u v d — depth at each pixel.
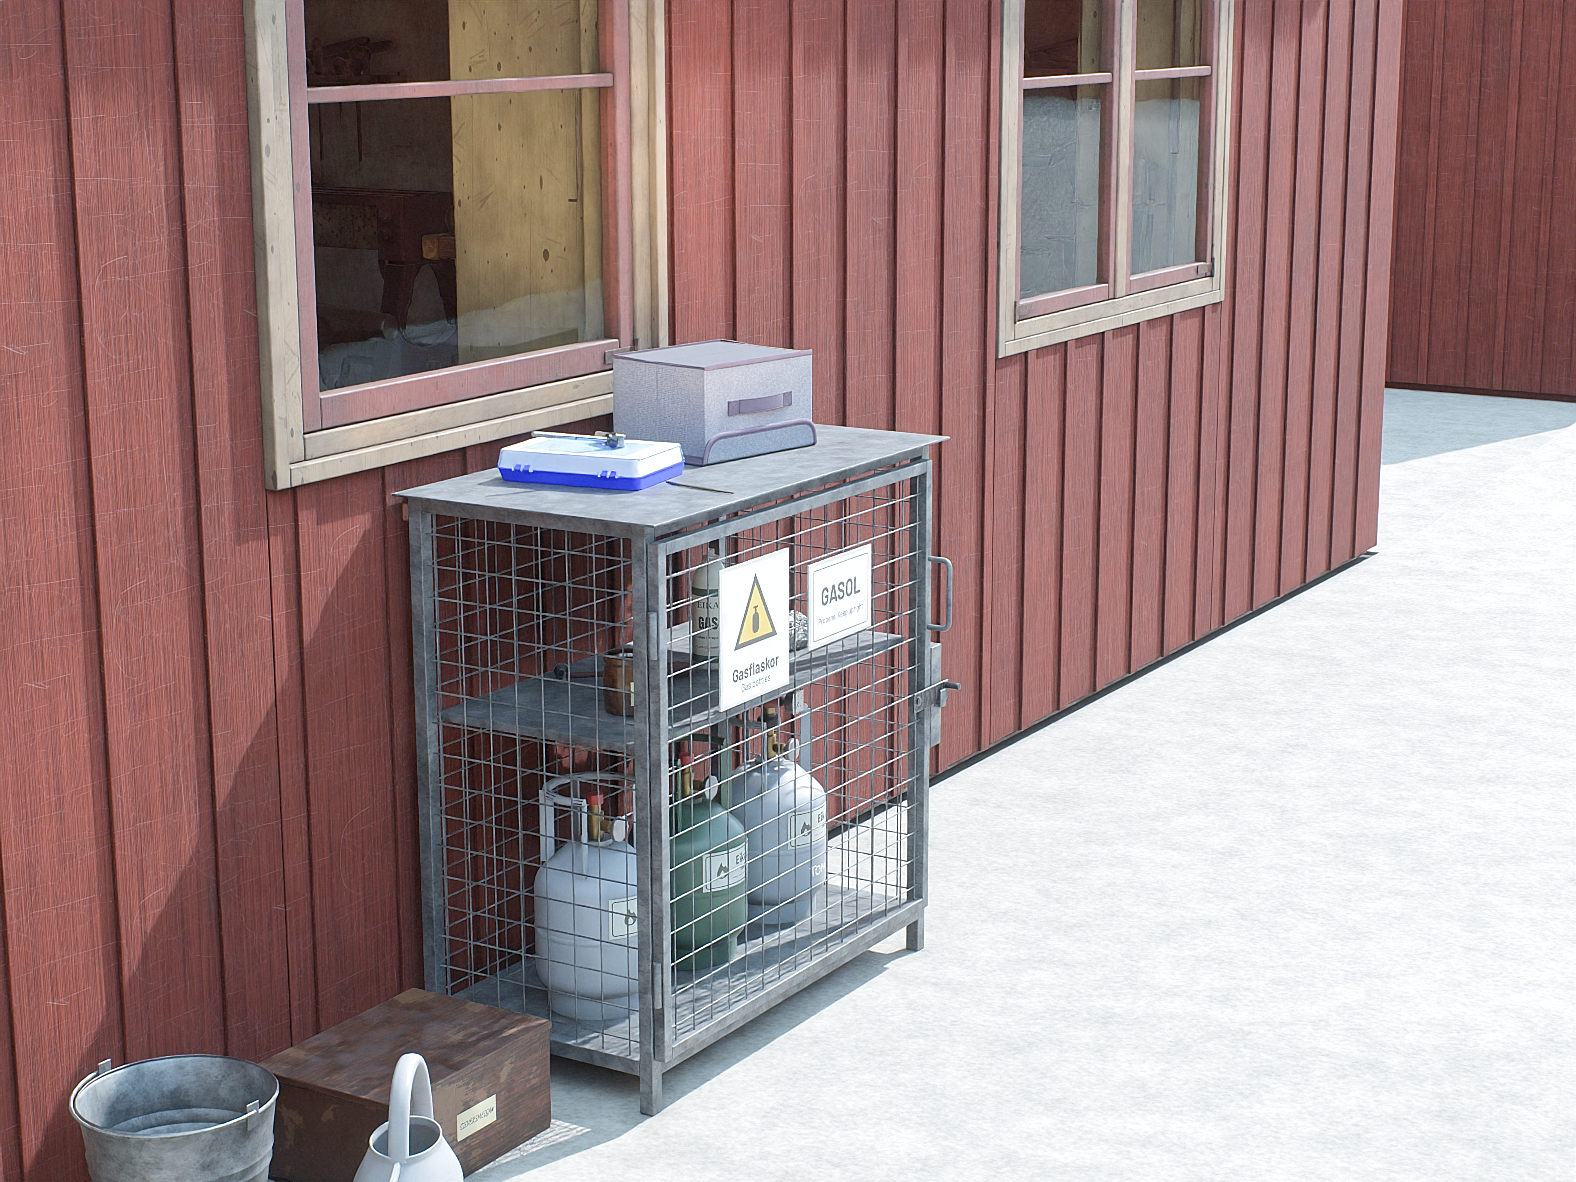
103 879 3.681
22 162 3.414
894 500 4.638
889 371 5.409
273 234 3.795
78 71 3.466
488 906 4.436
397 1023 4.000
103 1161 3.470
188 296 3.686
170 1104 3.677
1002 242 5.753
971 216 5.635
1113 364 6.331
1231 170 6.812
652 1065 4.065
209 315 3.721
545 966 4.239
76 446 3.548
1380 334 7.925
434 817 4.211
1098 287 6.209
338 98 3.912
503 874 4.476
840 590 4.353
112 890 3.698
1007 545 5.958
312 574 3.967
